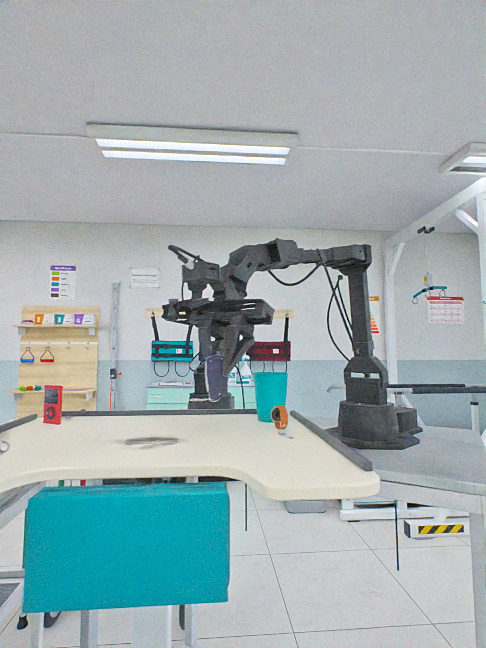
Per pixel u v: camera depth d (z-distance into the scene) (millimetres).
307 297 3912
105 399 3650
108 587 433
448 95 1928
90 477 471
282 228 3956
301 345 3861
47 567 430
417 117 2108
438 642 1466
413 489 603
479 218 2559
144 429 707
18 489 803
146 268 3797
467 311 4047
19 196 3164
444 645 1451
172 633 1514
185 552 443
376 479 427
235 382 3562
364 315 860
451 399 3943
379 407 809
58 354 3634
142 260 3802
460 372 3978
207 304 608
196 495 452
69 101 1973
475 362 4002
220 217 3653
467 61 1704
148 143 2285
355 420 820
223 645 1452
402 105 2006
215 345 613
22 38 1579
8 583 1038
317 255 756
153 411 867
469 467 642
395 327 3962
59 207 3402
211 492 455
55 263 3727
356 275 873
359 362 868
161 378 3713
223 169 2702
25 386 3486
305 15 1472
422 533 2295
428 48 1631
